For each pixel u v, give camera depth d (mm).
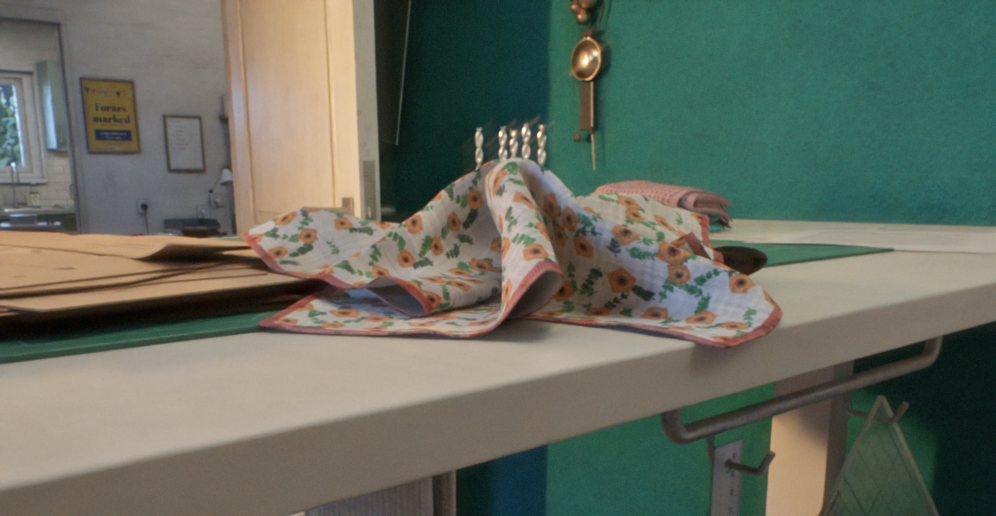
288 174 1915
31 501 185
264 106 2022
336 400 248
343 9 1501
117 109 5545
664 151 1488
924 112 1155
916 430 1228
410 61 1995
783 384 1140
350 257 414
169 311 382
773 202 1345
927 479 1226
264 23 1944
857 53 1211
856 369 1282
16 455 200
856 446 516
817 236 909
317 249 462
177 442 209
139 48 5575
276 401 247
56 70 7426
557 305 402
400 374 280
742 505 1475
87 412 238
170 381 274
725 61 1371
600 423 302
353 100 1509
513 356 307
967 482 1185
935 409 1203
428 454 254
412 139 2034
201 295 387
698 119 1426
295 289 423
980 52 1093
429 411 252
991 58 1084
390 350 321
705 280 372
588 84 1570
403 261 432
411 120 2026
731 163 1391
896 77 1176
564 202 389
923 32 1141
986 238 857
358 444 238
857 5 1201
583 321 373
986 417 1153
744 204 1384
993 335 1131
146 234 5631
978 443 1166
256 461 218
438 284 399
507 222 367
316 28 1643
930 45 1137
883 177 1209
